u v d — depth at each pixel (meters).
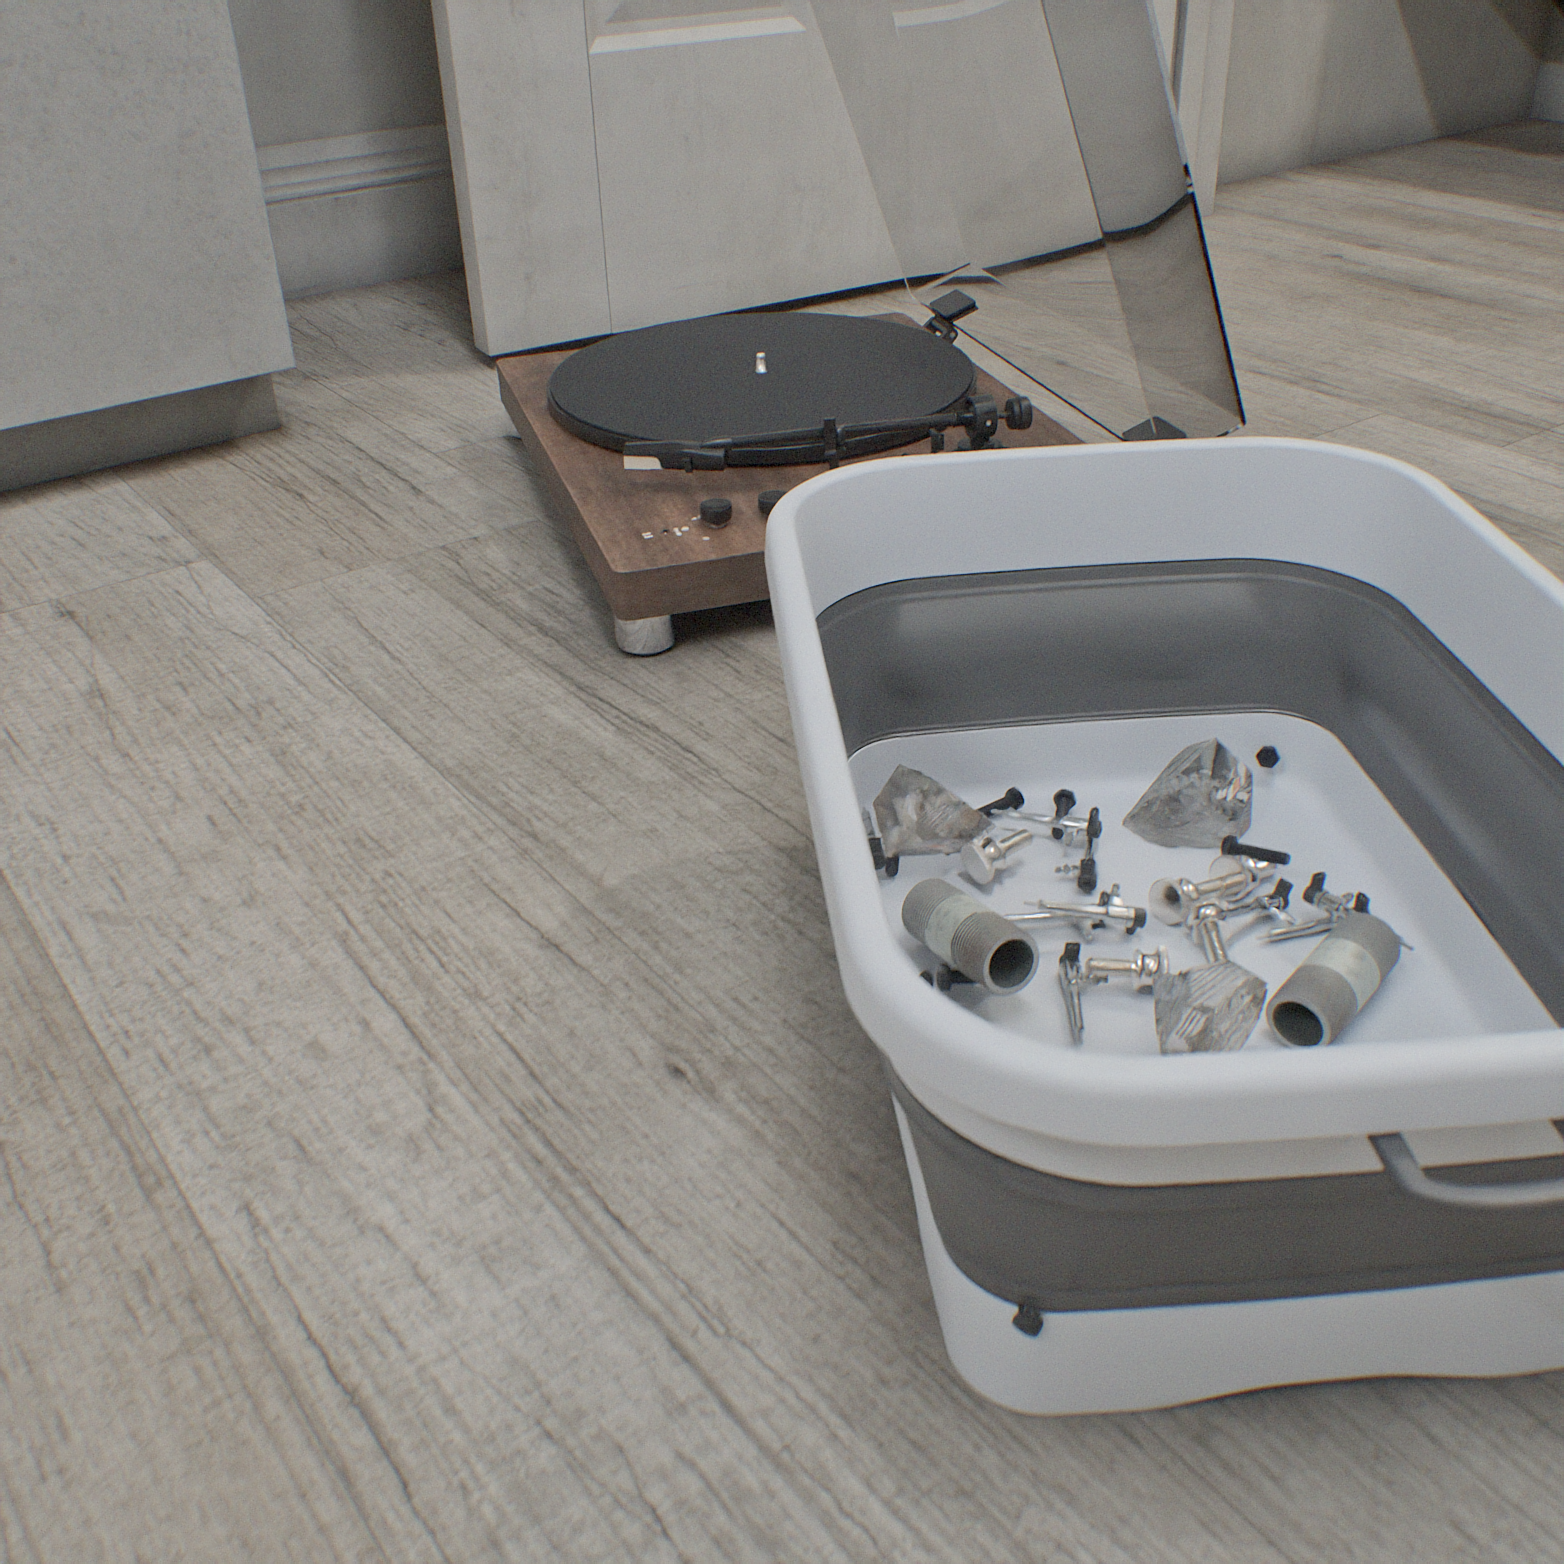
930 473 0.720
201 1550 0.468
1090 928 0.673
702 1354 0.521
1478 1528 0.463
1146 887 0.706
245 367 1.197
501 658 0.941
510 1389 0.512
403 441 1.259
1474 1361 0.499
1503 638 0.622
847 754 0.736
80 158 1.077
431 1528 0.471
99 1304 0.545
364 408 1.329
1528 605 0.603
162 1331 0.535
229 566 1.064
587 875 0.751
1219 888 0.693
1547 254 1.638
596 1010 0.669
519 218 1.360
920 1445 0.490
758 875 0.748
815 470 1.028
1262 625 0.748
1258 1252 0.447
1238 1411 0.498
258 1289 0.549
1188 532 0.740
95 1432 0.502
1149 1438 0.490
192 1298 0.546
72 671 0.942
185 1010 0.676
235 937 0.718
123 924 0.729
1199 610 0.747
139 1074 0.643
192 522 1.130
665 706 0.887
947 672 0.744
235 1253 0.562
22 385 1.113
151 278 1.133
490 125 1.314
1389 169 1.997
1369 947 0.626
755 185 1.458
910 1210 0.571
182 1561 0.465
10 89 1.038
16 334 1.097
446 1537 0.469
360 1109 0.622
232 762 0.848
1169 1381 0.491
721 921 0.718
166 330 1.153
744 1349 0.522
